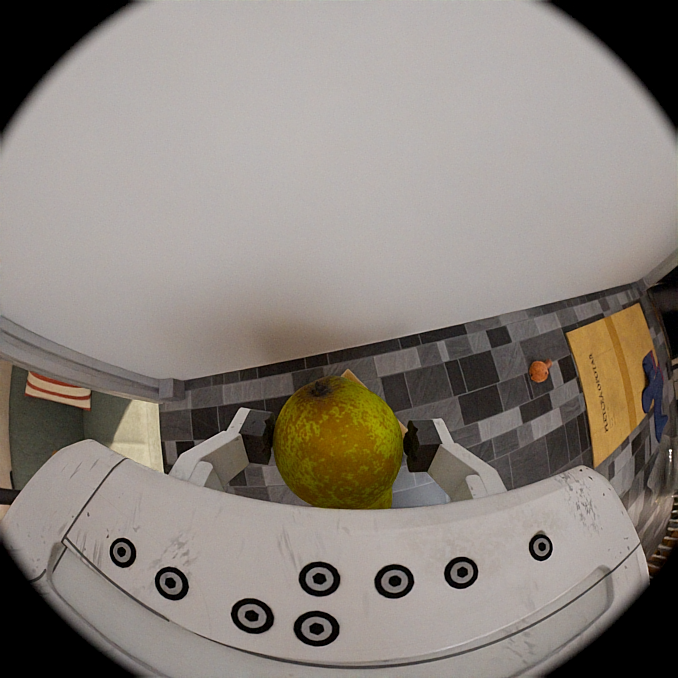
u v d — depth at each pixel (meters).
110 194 0.068
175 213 0.099
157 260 0.124
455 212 0.139
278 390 0.372
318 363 0.380
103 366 0.236
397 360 0.369
